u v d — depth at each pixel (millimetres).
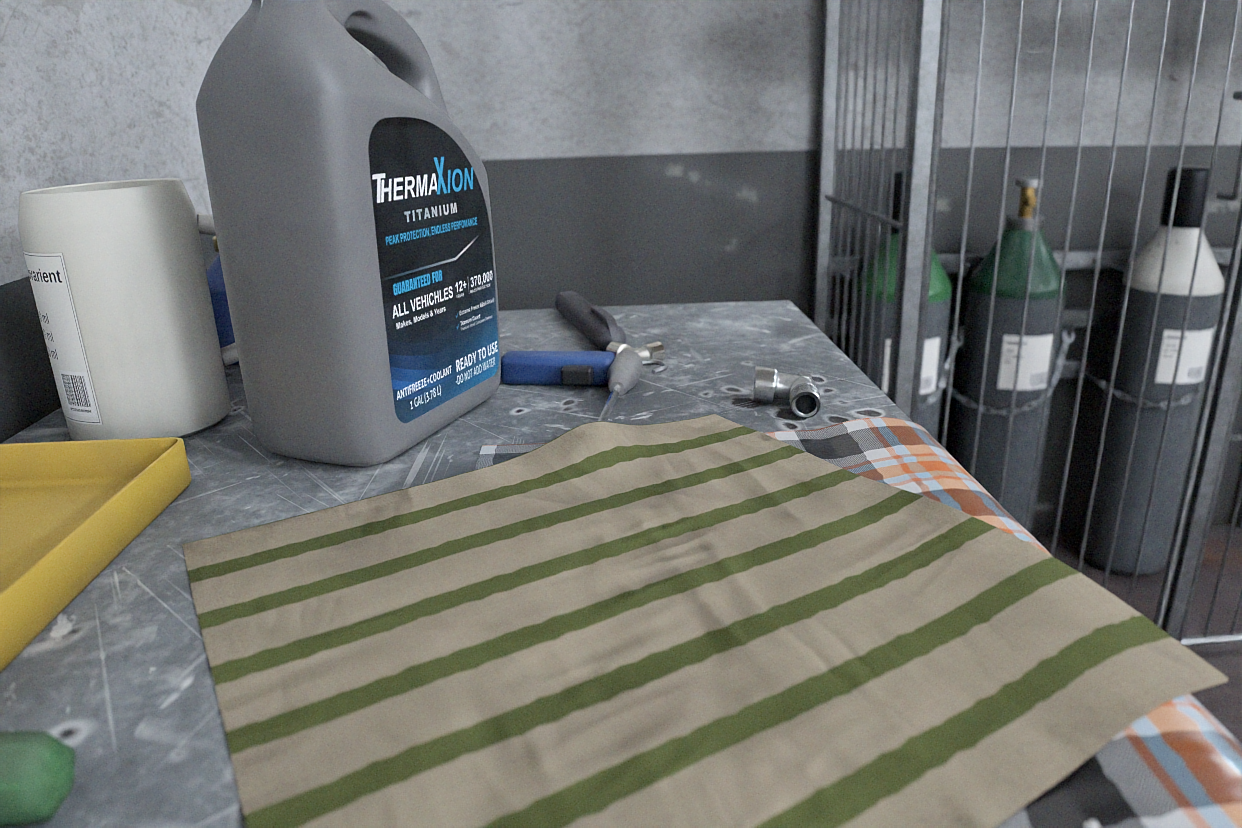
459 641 350
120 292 535
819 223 1915
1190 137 1912
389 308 502
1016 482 1920
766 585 384
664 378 682
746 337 791
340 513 467
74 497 491
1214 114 1896
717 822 257
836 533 427
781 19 1799
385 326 500
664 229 1941
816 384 657
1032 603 352
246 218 478
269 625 366
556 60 1810
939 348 1825
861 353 1870
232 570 411
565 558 413
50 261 523
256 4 457
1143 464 1934
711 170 1901
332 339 487
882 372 1838
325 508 476
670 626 356
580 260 1957
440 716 307
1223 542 2171
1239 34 1837
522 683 324
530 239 1937
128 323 543
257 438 543
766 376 606
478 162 577
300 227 467
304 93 443
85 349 541
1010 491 1927
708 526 440
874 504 452
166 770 285
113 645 355
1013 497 1932
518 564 409
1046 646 325
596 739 293
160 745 297
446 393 569
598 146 1874
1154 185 1947
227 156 470
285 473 524
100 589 398
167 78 888
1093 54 1844
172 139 898
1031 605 351
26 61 654
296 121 448
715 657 336
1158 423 1893
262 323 499
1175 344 1828
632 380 640
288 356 499
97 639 359
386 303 499
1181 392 1861
